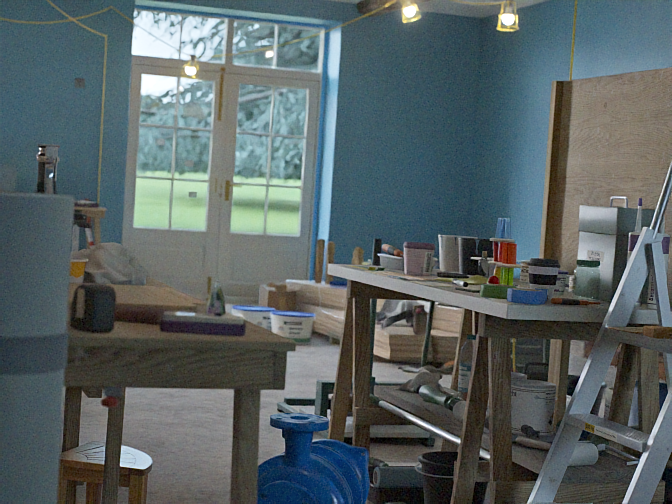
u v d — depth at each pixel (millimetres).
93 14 10775
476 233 11769
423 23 11694
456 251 5044
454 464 3913
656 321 3705
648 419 3841
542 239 4913
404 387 5029
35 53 10669
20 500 1648
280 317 8872
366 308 4843
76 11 10750
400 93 11668
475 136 11890
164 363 1927
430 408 4634
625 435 3238
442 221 11870
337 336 8920
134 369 1914
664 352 3301
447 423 4424
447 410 4614
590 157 4664
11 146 10656
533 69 10854
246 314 9077
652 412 3848
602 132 4592
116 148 10920
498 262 4174
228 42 11520
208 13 11442
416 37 11682
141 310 2101
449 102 11819
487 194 11588
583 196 4698
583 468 3734
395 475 4356
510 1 8401
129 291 2511
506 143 11272
